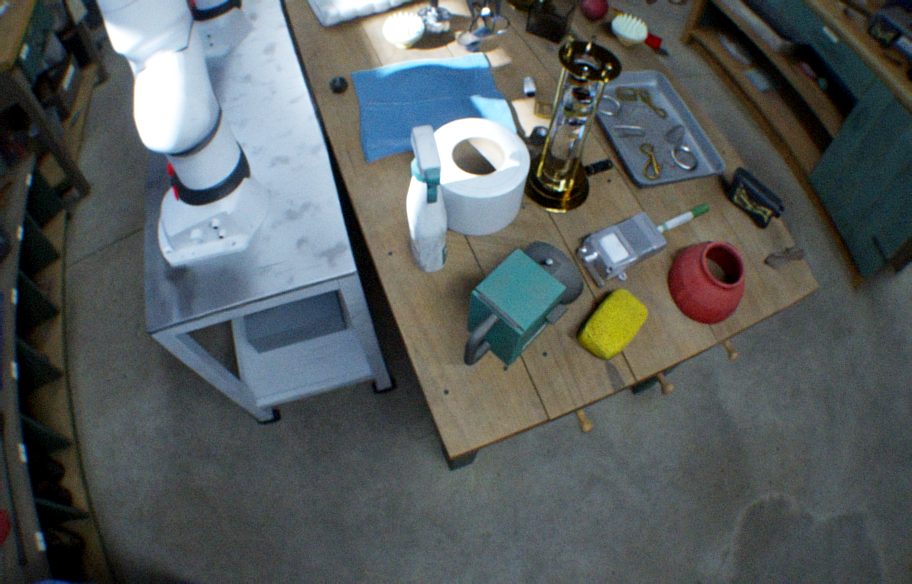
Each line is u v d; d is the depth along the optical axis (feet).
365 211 2.836
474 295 2.200
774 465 4.851
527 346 2.519
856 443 4.891
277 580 4.372
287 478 4.773
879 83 3.904
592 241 2.662
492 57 3.360
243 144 3.197
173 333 2.811
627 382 2.494
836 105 5.471
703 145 3.042
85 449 4.718
